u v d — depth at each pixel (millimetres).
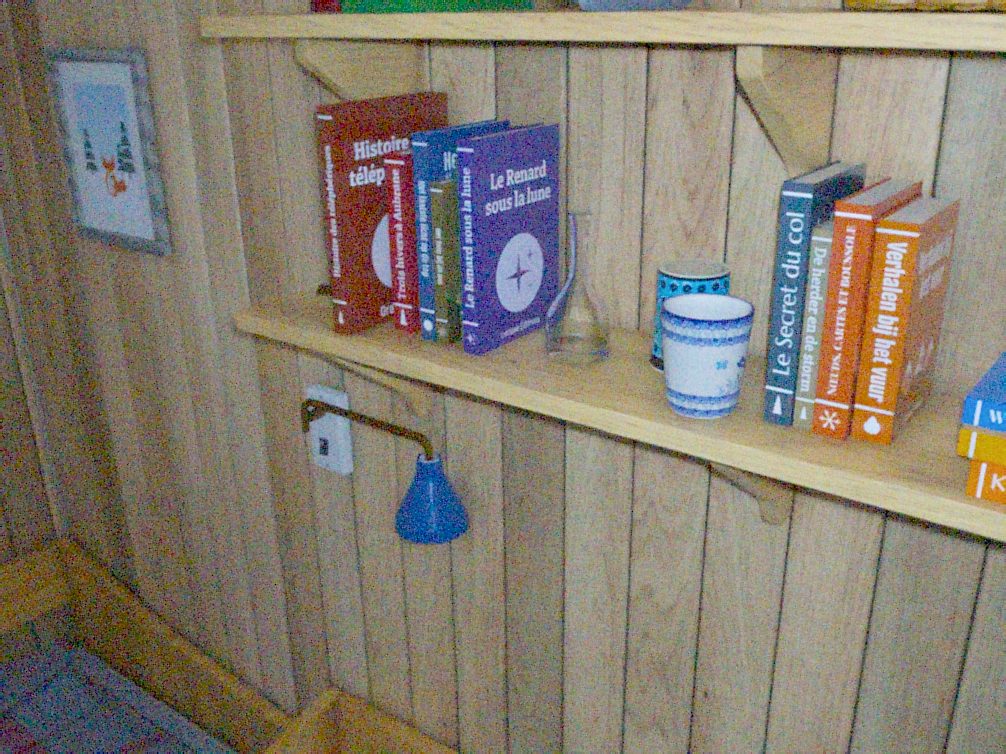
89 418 1954
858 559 1013
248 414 1606
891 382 789
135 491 1930
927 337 835
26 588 2109
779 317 818
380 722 1606
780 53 765
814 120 854
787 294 807
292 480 1588
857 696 1070
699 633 1176
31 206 1834
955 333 883
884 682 1039
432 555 1431
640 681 1257
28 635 2170
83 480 2058
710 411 857
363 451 1454
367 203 1069
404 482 1418
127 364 1796
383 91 1126
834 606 1048
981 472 714
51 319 1923
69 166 1673
